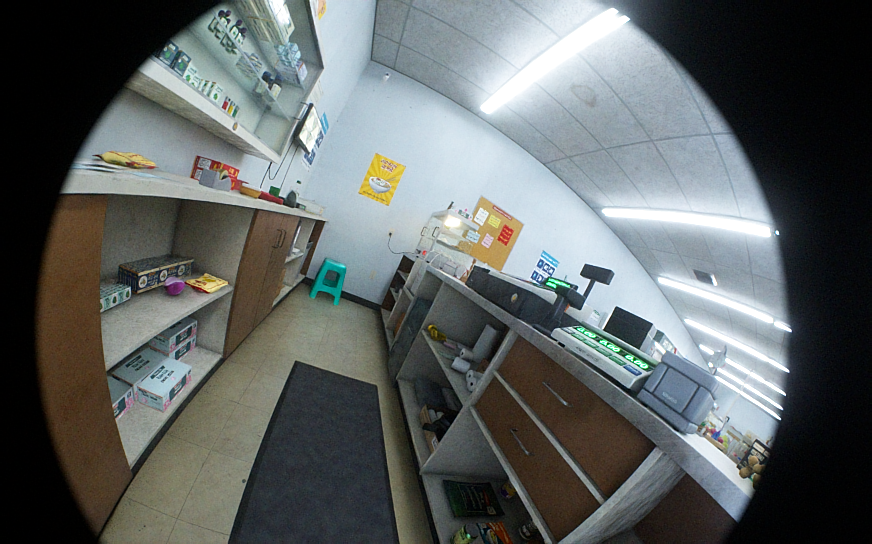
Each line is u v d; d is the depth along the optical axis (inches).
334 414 51.24
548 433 23.12
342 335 89.93
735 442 240.35
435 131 106.53
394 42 70.44
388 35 66.79
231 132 27.04
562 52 45.48
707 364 267.50
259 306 57.56
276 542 23.75
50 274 6.37
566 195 130.54
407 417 55.32
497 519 36.66
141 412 23.99
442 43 64.00
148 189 12.06
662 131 50.64
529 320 34.17
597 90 53.55
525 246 139.00
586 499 17.06
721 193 51.12
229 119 24.12
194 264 36.26
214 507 23.61
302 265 113.18
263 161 55.03
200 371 36.93
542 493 21.29
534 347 29.93
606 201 117.37
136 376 24.99
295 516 28.21
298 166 82.42
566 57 47.74
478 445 41.13
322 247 119.45
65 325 8.28
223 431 34.40
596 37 33.49
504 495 42.31
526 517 38.96
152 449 24.15
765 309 73.33
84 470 10.07
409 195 117.45
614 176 92.32
